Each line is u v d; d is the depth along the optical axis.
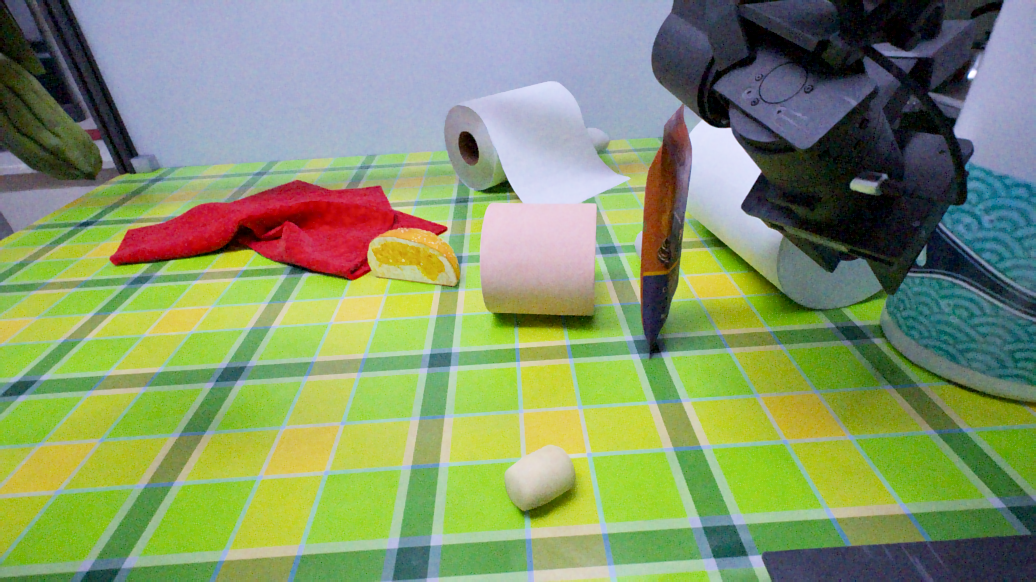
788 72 0.250
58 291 0.602
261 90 0.921
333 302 0.552
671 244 0.402
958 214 0.369
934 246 0.391
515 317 0.511
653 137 0.994
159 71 0.899
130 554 0.319
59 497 0.358
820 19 0.242
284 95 0.927
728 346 0.458
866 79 0.223
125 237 0.711
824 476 0.341
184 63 0.894
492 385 0.430
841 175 0.266
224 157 0.981
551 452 0.330
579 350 0.463
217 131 0.955
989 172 0.344
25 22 1.367
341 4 0.857
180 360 0.480
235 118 0.945
